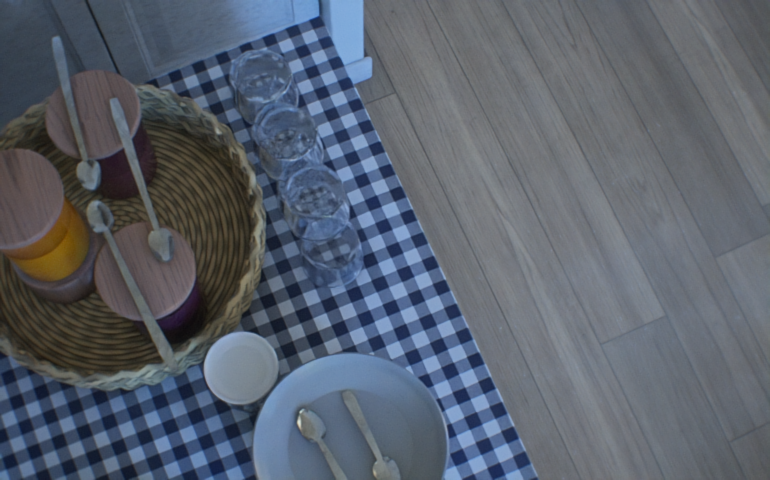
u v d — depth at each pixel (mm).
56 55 1166
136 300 1080
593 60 2166
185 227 1268
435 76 2152
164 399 1219
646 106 2138
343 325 1245
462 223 2064
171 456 1200
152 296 1087
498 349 1995
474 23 2187
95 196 1279
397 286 1259
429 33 2179
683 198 2083
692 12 2202
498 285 2030
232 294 1246
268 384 1122
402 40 2174
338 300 1254
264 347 1134
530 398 1969
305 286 1258
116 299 1085
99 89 1152
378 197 1290
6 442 1202
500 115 2129
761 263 2046
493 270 2038
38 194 1049
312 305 1252
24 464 1195
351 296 1255
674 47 2177
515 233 2059
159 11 1729
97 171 1124
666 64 2166
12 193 1049
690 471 1931
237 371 1130
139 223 1109
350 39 1994
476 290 2027
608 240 2057
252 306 1251
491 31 2182
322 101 1325
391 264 1267
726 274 2039
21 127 1239
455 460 1202
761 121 2132
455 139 2113
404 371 1105
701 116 2133
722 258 2048
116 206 1275
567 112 2132
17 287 1246
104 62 1792
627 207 2076
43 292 1197
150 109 1281
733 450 1942
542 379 1979
